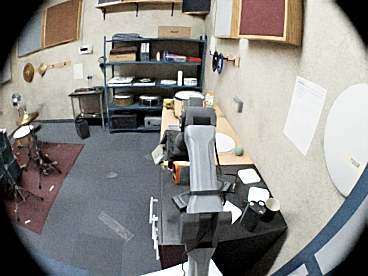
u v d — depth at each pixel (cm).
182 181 94.6
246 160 114.6
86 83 300.8
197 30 278.7
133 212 172.3
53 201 158.5
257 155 112.0
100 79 301.9
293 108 74.4
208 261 33.8
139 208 178.2
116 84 269.7
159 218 73.0
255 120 115.6
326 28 43.3
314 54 54.8
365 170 22.9
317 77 55.7
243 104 135.3
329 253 27.4
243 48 128.3
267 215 69.1
